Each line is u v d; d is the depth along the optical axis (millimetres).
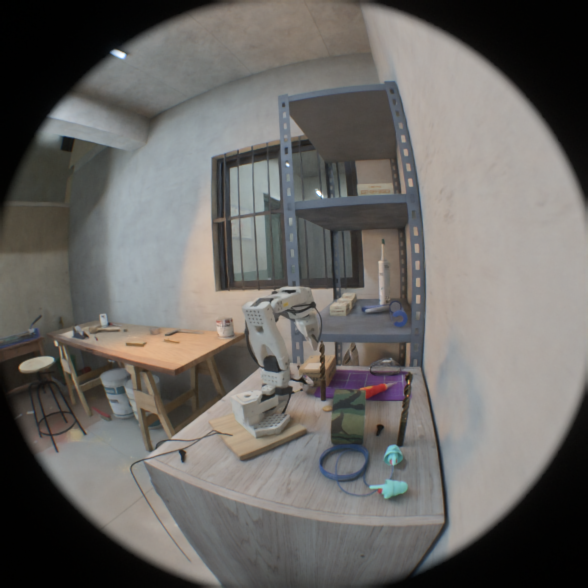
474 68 140
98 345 1489
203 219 1842
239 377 1922
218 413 570
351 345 1462
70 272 2643
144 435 1407
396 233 1455
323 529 267
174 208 1919
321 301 1651
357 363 1487
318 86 1441
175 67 1275
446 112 281
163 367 1165
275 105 1555
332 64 1375
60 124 1087
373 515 261
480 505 154
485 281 254
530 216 136
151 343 1569
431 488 285
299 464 393
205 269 1888
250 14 872
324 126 1006
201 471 366
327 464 388
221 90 1662
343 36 1116
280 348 497
